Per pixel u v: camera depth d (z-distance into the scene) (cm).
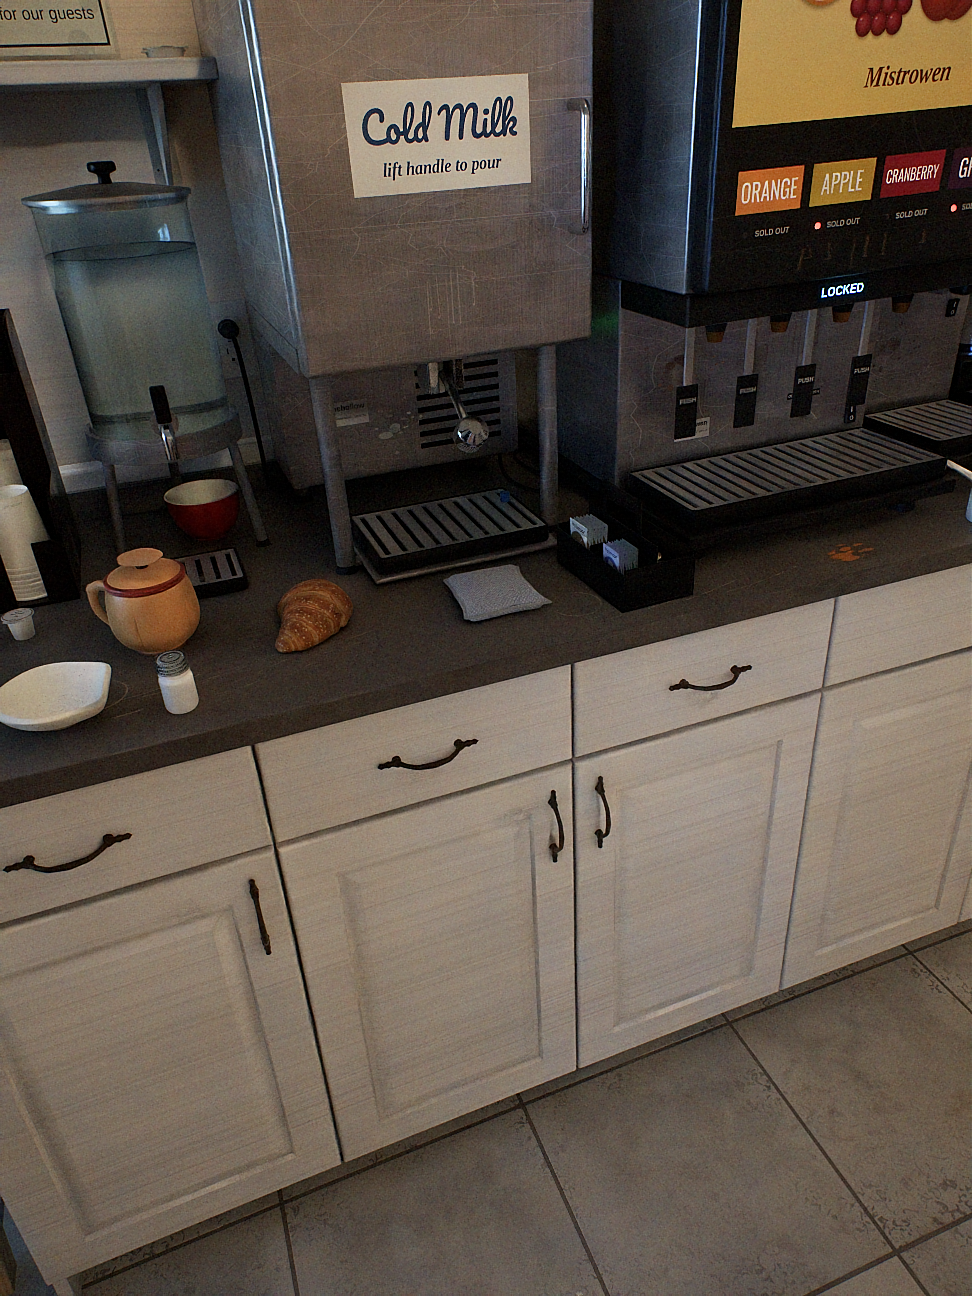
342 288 99.8
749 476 123.8
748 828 134.5
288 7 87.2
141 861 99.7
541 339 110.5
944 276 114.0
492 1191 141.5
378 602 114.7
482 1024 132.7
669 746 120.9
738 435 133.0
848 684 128.8
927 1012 164.6
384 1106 133.5
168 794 97.1
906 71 97.0
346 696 96.2
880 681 130.1
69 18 109.3
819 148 97.4
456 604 113.1
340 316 101.0
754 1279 129.5
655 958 140.4
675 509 117.5
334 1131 131.7
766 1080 154.7
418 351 105.8
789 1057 158.2
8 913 96.7
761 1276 129.8
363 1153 135.8
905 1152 143.5
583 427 135.1
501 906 123.2
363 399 132.3
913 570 118.1
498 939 125.9
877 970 172.7
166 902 103.2
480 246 103.0
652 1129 148.5
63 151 124.5
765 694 123.0
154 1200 124.2
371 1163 146.3
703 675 117.3
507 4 93.5
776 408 133.3
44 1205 117.2
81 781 89.6
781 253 101.2
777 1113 149.8
